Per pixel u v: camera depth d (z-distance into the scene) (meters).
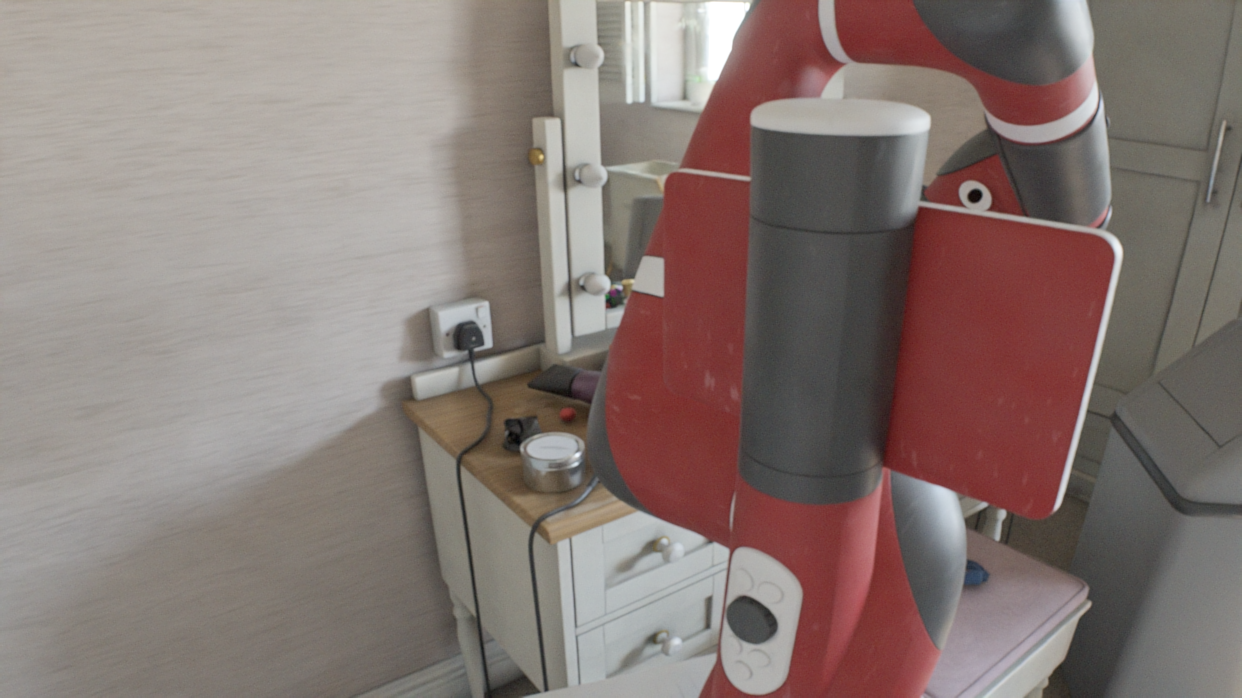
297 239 1.153
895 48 0.589
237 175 1.076
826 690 0.485
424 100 1.185
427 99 1.187
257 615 1.324
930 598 0.491
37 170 0.937
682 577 1.182
